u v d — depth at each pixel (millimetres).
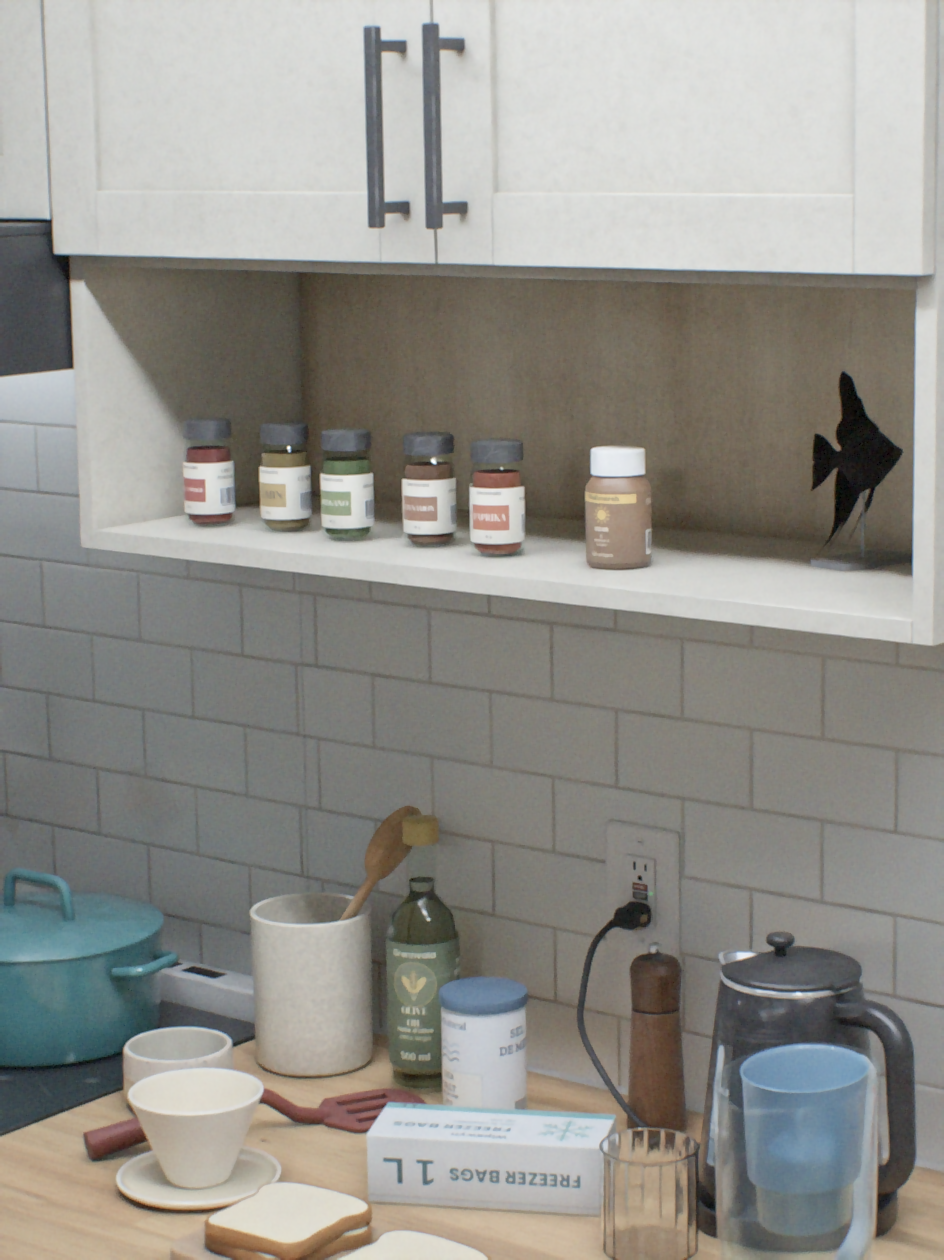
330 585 2853
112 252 2521
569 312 2604
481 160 2248
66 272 2591
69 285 2595
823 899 2537
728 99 2106
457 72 2250
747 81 2093
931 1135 2503
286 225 2387
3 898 2960
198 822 3022
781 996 2322
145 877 3087
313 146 2366
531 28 2208
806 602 2170
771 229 2090
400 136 2296
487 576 2334
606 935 2695
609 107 2174
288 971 2749
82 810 3134
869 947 2514
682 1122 2593
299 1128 2633
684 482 2552
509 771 2743
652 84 2146
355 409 2784
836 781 2510
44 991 2791
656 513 2576
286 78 2373
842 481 2327
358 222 2338
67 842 3157
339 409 2797
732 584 2258
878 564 2333
